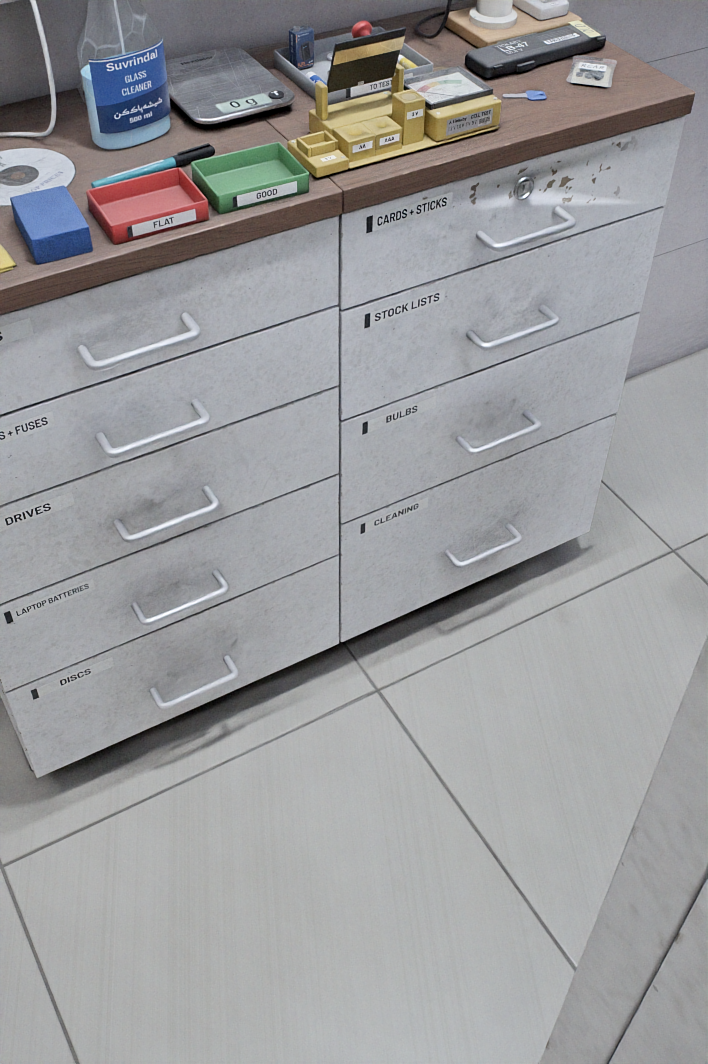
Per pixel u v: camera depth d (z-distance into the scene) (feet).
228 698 5.624
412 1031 4.504
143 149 3.916
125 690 4.918
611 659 5.820
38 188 3.718
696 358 7.594
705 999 0.612
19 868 4.977
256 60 4.429
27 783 5.274
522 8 4.641
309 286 3.957
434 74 4.053
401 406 4.630
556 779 5.322
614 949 0.710
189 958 4.703
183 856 5.028
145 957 4.704
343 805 5.214
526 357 4.842
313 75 4.205
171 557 4.509
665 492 6.684
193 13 4.303
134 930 4.785
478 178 4.031
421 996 4.603
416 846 5.074
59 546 4.153
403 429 4.733
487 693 5.663
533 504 5.635
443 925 4.816
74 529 4.137
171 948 4.732
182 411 4.033
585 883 4.955
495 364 4.784
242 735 5.473
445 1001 4.590
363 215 3.872
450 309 4.403
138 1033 4.486
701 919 0.585
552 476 5.557
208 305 3.783
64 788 5.258
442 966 4.692
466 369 4.689
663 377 7.446
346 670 5.752
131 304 3.621
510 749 5.435
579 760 5.396
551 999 4.599
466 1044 4.471
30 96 4.190
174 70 4.226
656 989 0.662
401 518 5.138
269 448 4.390
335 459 4.634
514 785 5.297
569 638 5.914
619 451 6.931
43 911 4.839
